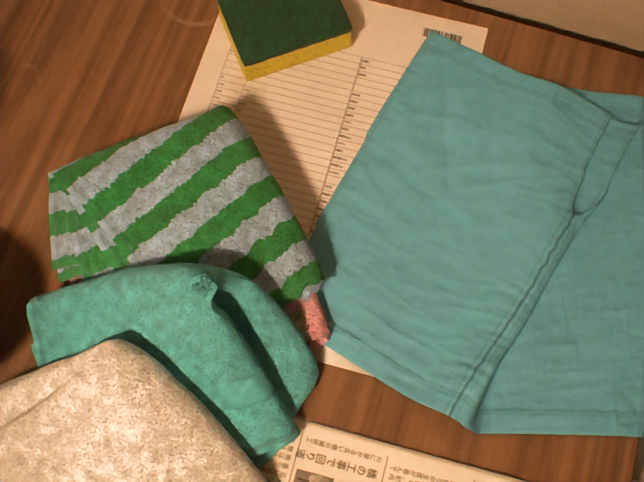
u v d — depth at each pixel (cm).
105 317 63.1
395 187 73.8
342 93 77.2
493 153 75.0
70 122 75.8
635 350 69.1
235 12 76.2
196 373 62.9
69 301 63.9
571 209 72.0
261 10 76.3
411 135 75.6
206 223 65.6
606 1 78.3
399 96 77.0
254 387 62.7
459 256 71.7
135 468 60.3
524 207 72.1
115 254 65.2
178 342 62.0
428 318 69.7
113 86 77.1
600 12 79.8
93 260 66.0
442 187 73.9
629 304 70.4
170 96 76.9
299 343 65.4
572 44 79.5
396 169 74.4
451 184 74.0
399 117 76.2
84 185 66.4
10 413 64.4
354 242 71.9
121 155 67.2
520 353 68.8
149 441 60.3
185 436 60.7
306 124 76.1
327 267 71.1
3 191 73.4
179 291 59.8
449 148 75.2
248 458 62.9
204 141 68.0
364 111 76.6
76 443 60.9
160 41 78.9
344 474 65.3
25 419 61.2
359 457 65.7
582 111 75.9
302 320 67.5
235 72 77.8
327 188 73.9
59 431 60.6
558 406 67.4
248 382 62.6
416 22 80.0
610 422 67.0
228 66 78.0
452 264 71.4
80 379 59.9
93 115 76.1
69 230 67.6
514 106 76.5
